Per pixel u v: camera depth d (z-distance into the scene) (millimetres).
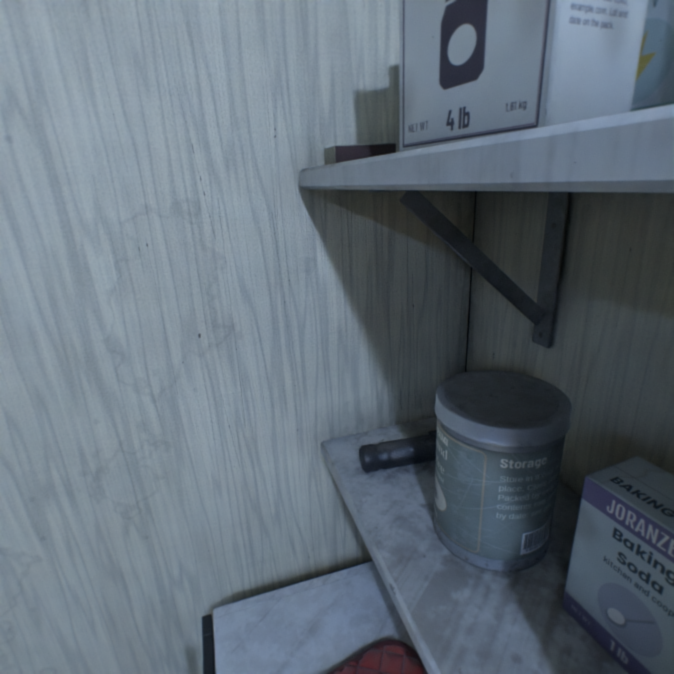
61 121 391
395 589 353
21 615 537
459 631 316
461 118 224
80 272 434
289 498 599
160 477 532
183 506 554
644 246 339
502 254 502
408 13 243
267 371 528
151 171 424
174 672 639
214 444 539
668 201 317
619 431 387
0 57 365
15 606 530
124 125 406
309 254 497
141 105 404
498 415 331
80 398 473
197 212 448
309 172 406
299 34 423
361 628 521
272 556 623
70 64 380
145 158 419
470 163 171
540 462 325
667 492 267
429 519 420
